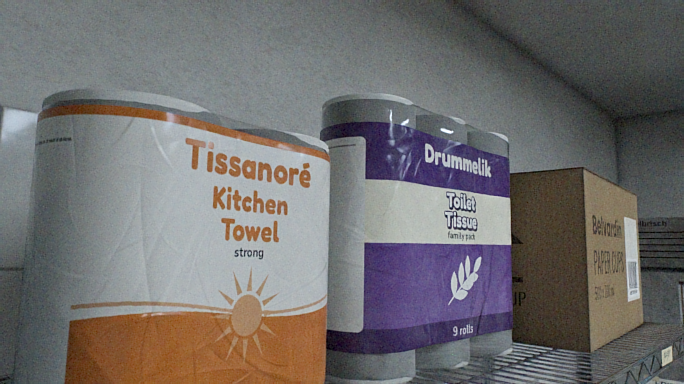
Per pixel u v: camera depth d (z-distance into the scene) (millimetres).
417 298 516
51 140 282
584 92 1949
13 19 537
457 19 1268
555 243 714
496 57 1422
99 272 268
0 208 513
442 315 549
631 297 901
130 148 279
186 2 695
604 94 1969
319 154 395
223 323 315
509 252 667
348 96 518
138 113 283
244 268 332
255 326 336
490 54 1395
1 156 517
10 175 522
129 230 275
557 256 710
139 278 275
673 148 2151
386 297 489
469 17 1317
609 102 2070
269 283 347
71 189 274
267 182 352
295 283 365
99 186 273
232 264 324
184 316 291
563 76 1779
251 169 342
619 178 2287
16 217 523
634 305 917
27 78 543
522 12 1315
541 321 715
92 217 271
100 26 605
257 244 342
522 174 756
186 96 685
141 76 639
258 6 790
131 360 269
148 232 280
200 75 703
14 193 524
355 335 483
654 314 1543
